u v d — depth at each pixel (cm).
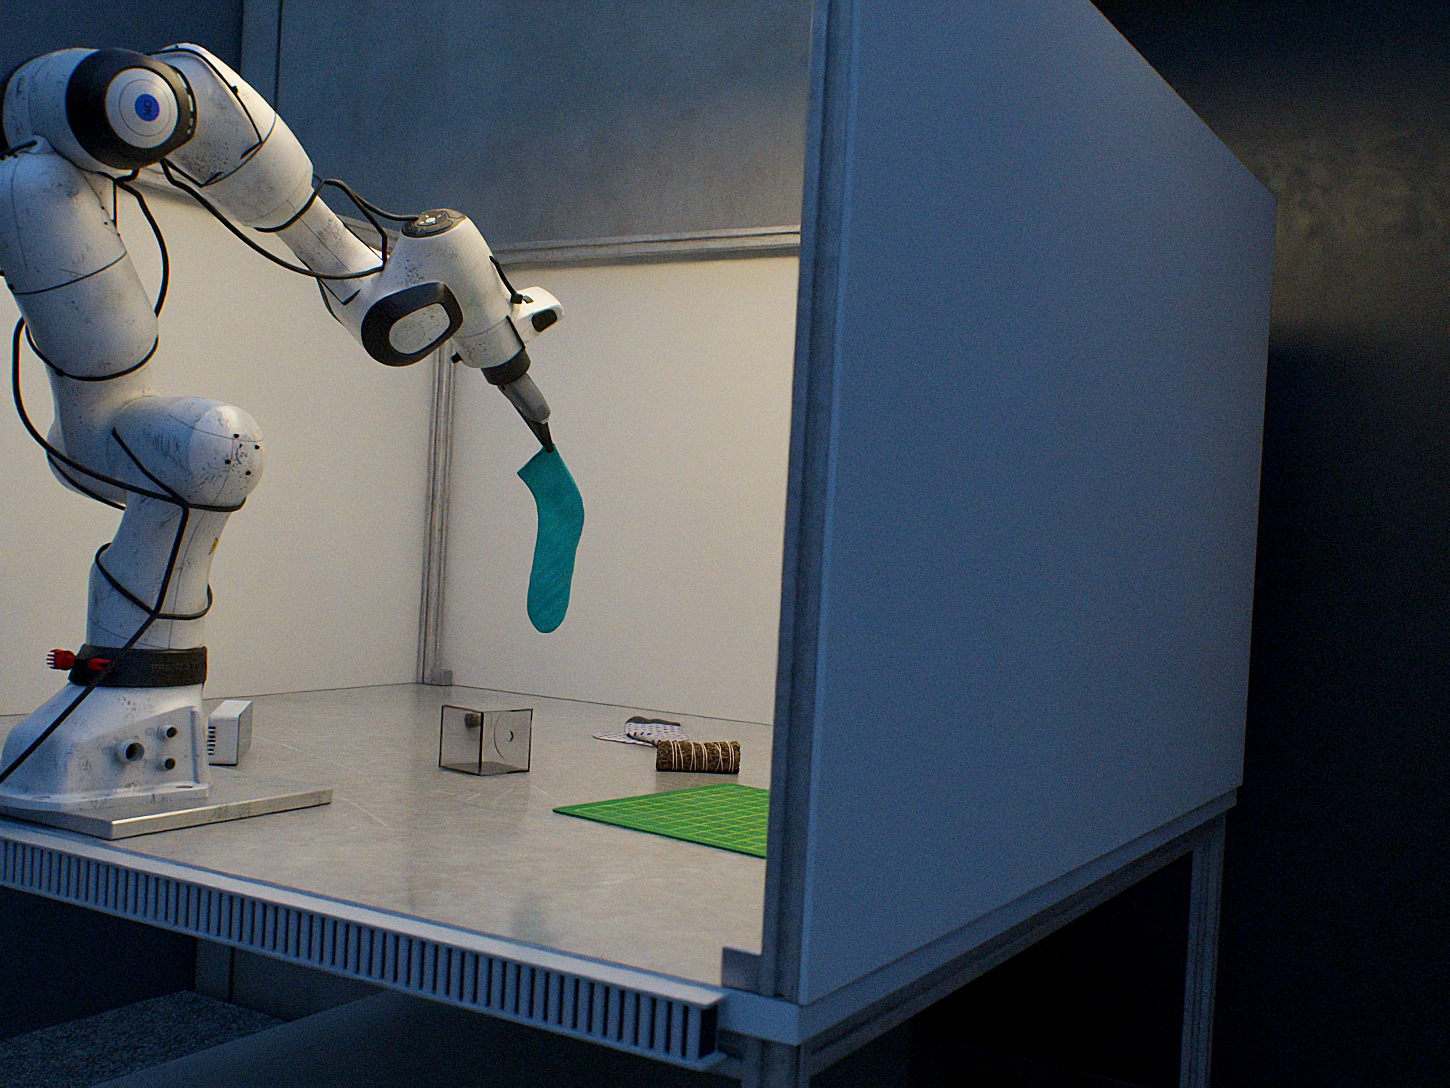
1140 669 161.2
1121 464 151.4
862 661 103.1
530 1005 106.5
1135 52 148.1
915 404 108.2
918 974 115.8
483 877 129.2
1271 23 235.9
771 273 245.6
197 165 149.7
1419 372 224.2
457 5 305.7
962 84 112.4
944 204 110.7
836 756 100.4
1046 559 133.8
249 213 154.4
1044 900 140.2
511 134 297.9
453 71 305.9
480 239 170.3
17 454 208.0
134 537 147.2
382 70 315.9
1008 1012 255.1
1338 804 228.9
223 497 146.9
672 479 254.6
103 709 144.9
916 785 112.0
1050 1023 251.3
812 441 99.8
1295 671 232.4
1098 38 138.4
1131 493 154.9
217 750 177.7
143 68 136.1
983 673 122.3
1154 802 168.8
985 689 122.9
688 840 148.7
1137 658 160.0
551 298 179.4
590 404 263.4
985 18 115.4
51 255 138.1
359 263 173.5
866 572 102.8
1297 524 232.6
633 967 105.5
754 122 269.5
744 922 119.0
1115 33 142.5
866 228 100.1
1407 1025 223.5
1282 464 233.9
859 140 98.5
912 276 106.6
